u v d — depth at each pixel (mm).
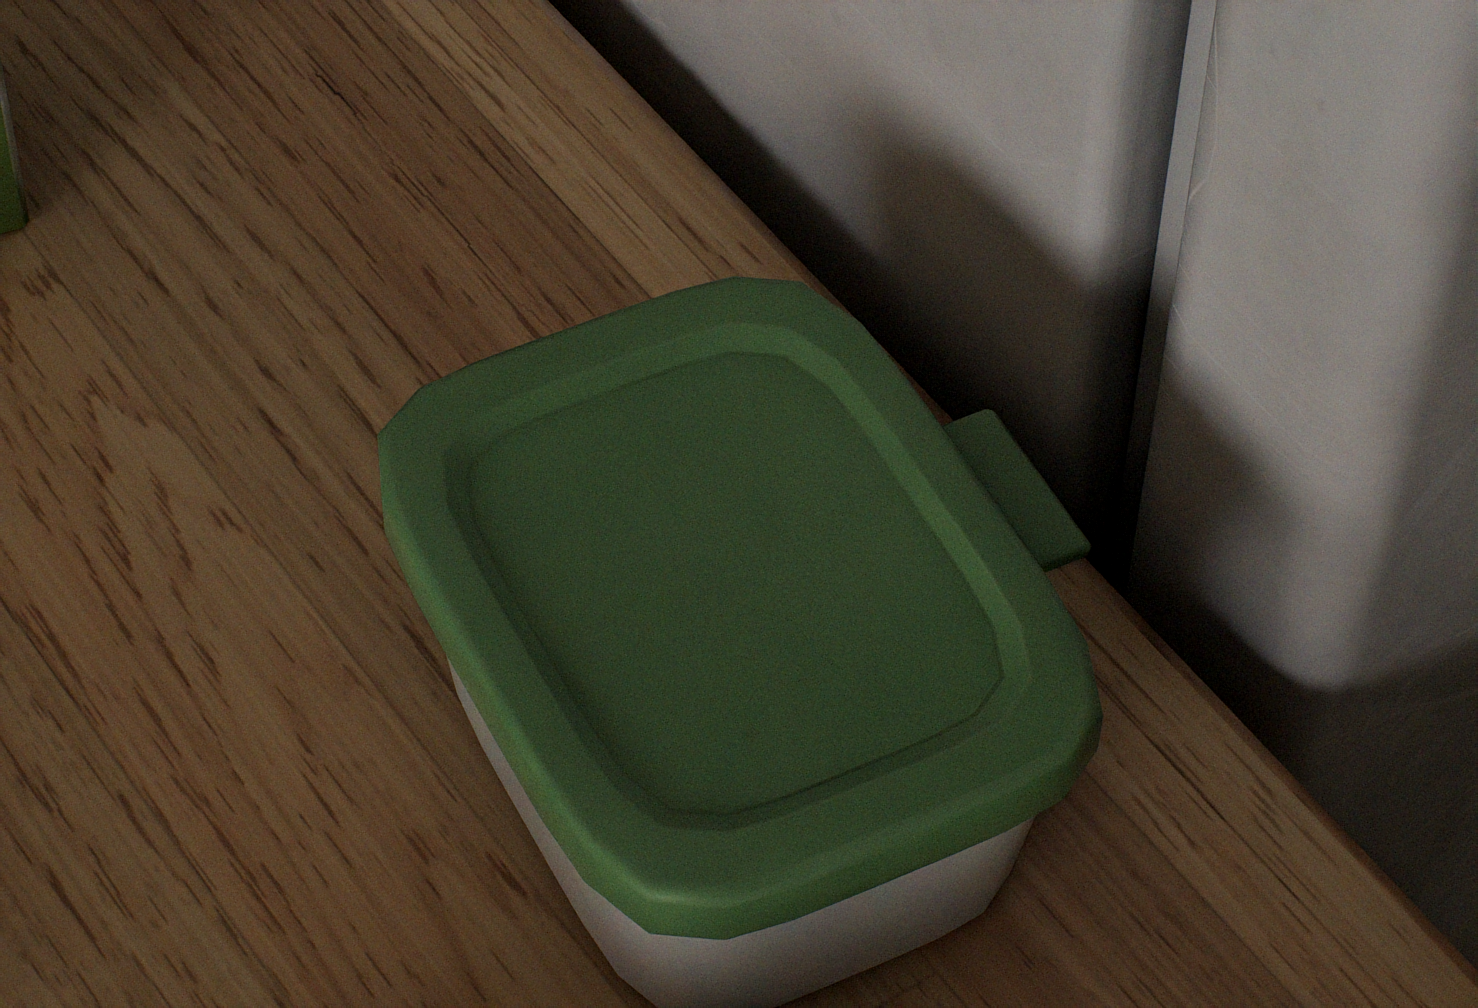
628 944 539
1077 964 560
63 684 591
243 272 650
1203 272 566
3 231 653
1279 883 569
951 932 563
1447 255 525
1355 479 562
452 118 675
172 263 651
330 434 626
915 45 612
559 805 516
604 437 561
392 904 565
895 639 537
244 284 648
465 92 680
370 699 590
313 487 619
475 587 540
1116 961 560
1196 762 584
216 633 598
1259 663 606
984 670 534
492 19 693
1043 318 617
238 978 556
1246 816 578
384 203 661
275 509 615
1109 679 595
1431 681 623
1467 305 538
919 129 624
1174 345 586
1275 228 543
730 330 574
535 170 667
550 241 656
